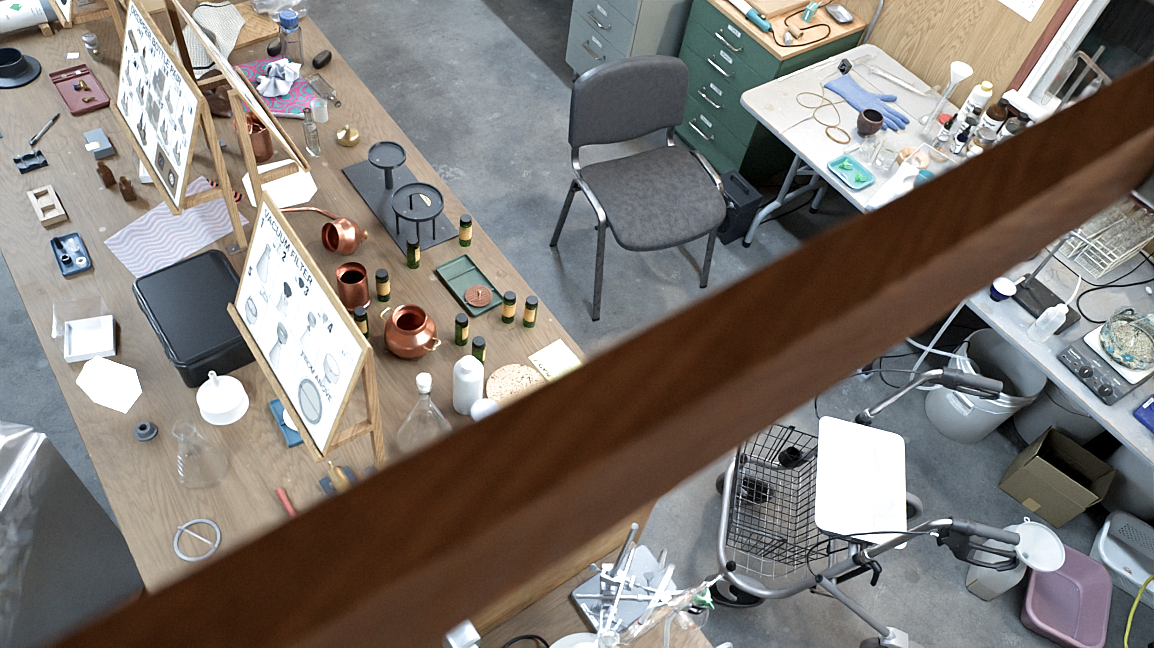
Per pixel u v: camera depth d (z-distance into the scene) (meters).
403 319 2.130
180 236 2.218
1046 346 2.567
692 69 3.717
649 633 1.839
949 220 0.381
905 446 3.174
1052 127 0.433
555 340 2.175
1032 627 2.769
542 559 0.331
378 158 2.309
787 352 0.327
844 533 2.231
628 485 0.328
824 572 2.331
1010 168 0.409
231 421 1.922
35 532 1.881
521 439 0.287
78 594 2.118
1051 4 2.854
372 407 1.670
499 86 4.126
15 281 2.074
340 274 2.093
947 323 3.572
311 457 1.897
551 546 0.325
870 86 3.253
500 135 3.916
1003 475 3.152
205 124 1.886
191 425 1.906
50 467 1.894
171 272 2.021
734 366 0.317
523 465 0.281
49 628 2.011
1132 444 2.388
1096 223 2.798
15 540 1.812
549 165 3.838
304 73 2.669
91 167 2.325
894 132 3.101
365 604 0.250
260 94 2.572
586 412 0.297
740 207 3.484
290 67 2.588
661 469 0.341
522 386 2.068
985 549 2.004
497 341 2.150
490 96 4.073
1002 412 2.980
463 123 3.933
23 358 2.927
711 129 3.779
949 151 3.075
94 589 2.195
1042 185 0.404
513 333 2.171
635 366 0.311
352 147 2.499
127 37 2.060
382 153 2.323
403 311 2.065
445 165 3.753
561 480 0.280
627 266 3.534
